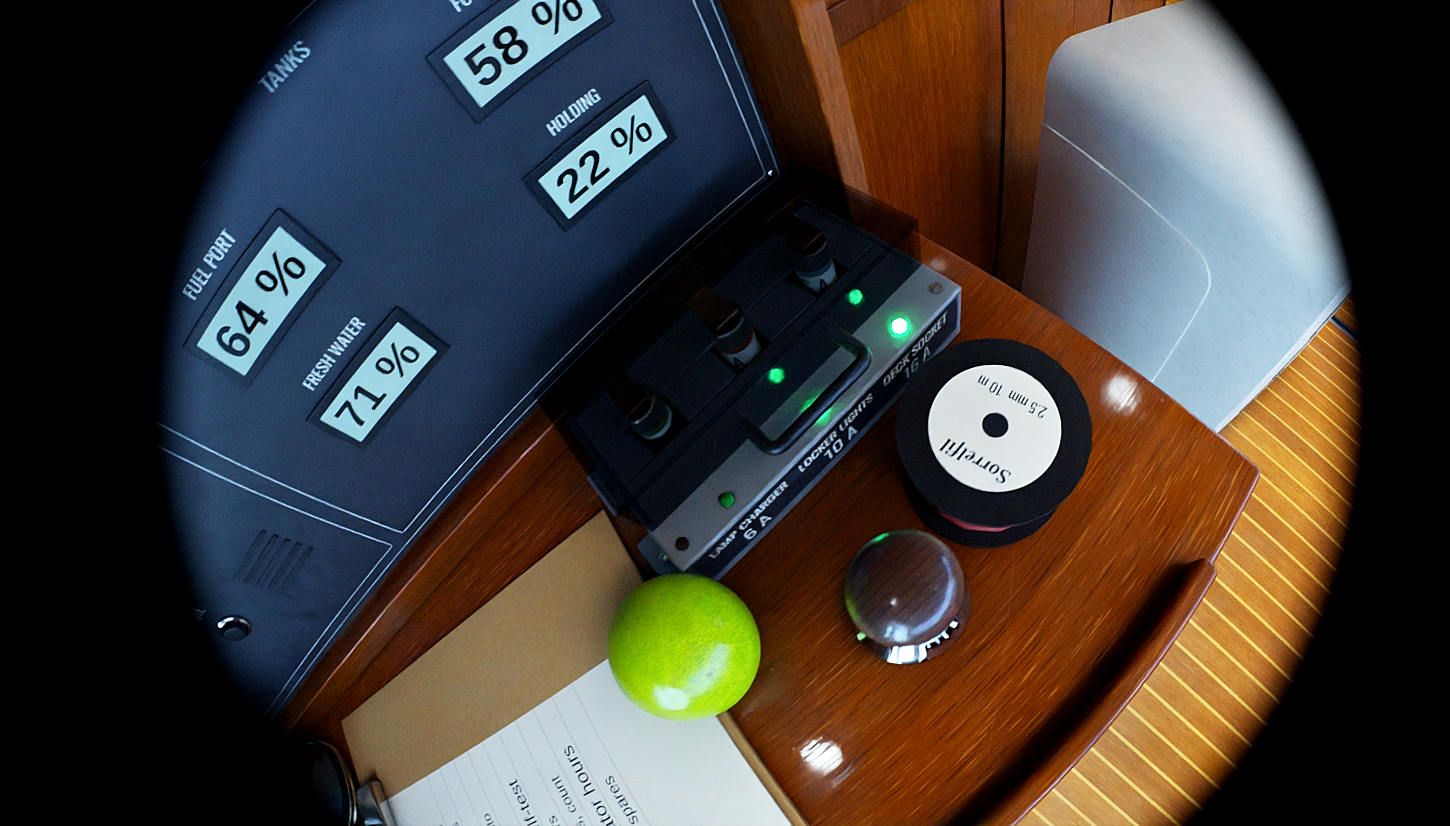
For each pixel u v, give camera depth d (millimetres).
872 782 212
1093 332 663
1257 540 835
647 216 301
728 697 209
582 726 259
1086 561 227
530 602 303
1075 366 271
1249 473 211
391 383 244
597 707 262
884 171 617
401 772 271
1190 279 429
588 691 268
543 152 234
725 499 250
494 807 246
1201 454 226
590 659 276
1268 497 859
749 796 219
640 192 288
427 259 225
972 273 317
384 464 268
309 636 282
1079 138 484
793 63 256
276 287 173
